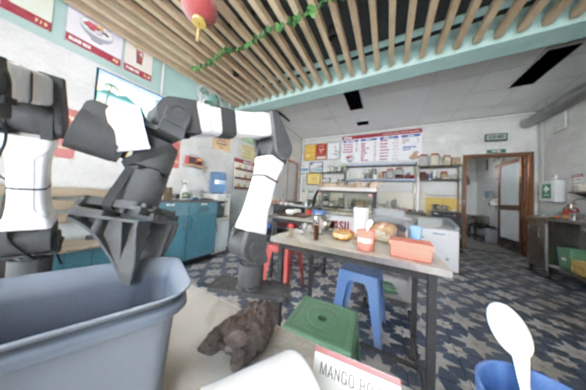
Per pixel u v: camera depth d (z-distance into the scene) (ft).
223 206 10.104
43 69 5.161
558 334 4.653
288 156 1.601
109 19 6.037
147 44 6.992
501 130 12.873
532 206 11.938
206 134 1.124
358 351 2.622
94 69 6.046
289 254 5.890
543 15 5.319
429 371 2.269
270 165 1.510
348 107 12.814
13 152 1.113
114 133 0.794
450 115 13.420
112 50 6.406
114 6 5.405
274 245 6.212
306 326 2.421
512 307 5.798
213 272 7.177
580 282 8.123
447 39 6.391
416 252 2.428
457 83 9.836
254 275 1.397
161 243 0.898
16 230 1.236
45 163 1.214
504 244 14.137
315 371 0.705
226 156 11.046
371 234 2.723
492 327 0.584
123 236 0.758
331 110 13.615
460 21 6.246
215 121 1.147
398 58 7.110
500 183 14.954
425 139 15.006
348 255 2.716
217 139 10.429
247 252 1.326
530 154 12.119
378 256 2.541
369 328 4.509
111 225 0.795
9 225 1.182
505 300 6.210
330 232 4.122
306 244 3.057
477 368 0.527
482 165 19.106
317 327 2.421
